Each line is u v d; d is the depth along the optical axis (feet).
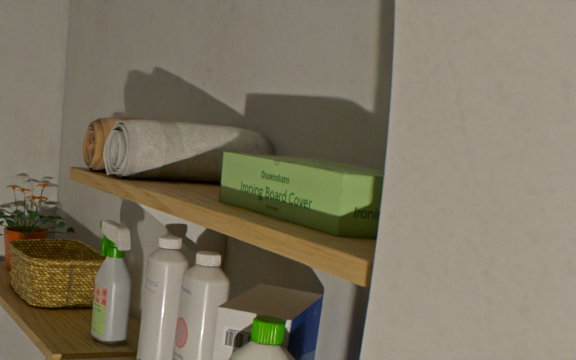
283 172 2.582
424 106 1.377
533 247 1.136
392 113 1.472
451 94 1.300
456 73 1.279
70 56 6.924
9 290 6.135
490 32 1.174
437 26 1.309
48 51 6.985
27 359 7.734
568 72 1.007
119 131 3.624
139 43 5.404
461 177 1.297
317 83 3.424
